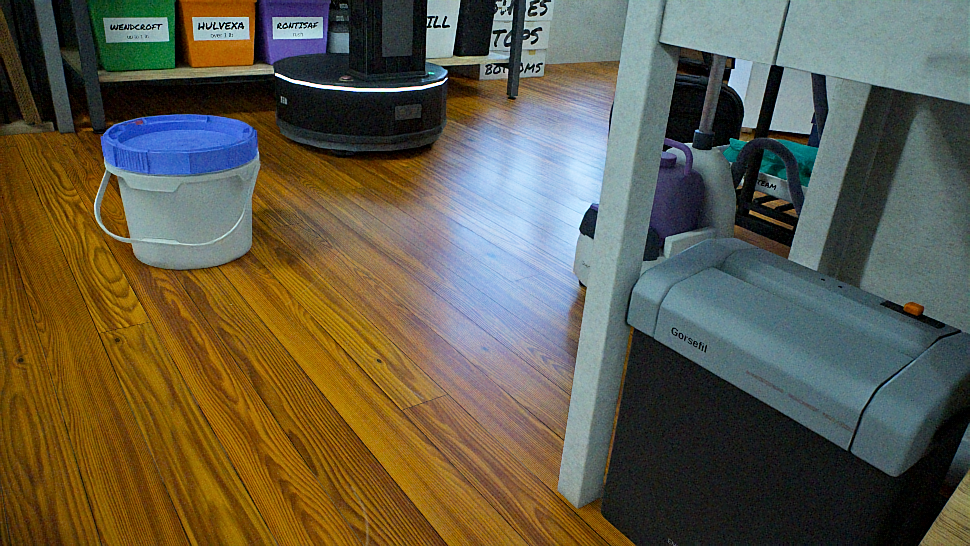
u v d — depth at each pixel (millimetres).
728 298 773
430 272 1624
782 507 733
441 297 1518
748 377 727
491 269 1661
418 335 1371
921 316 735
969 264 1005
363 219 1885
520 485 1018
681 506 847
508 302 1519
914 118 1025
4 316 1331
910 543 786
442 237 1812
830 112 1122
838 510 683
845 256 1149
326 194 2037
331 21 3102
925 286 1058
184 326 1342
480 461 1058
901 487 667
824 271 1133
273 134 2555
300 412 1133
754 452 746
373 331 1373
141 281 1491
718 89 1496
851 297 762
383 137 2304
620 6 4521
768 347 710
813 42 593
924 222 1042
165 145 1553
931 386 634
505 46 3737
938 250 1034
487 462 1057
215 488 972
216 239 1493
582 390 920
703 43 679
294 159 2309
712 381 771
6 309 1353
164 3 2456
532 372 1282
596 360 886
